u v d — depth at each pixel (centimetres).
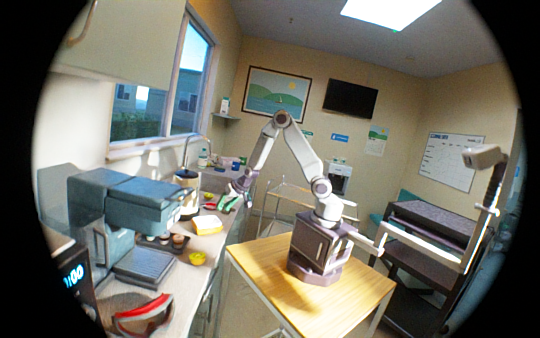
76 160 73.8
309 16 207.8
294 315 61.6
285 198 212.1
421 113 305.6
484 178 183.6
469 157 46.5
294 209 333.3
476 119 204.3
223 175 191.6
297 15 210.8
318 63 299.0
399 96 306.0
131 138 648.5
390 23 182.6
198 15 150.5
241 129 313.5
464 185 206.7
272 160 320.9
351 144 317.3
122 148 110.7
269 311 162.9
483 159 43.1
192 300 59.1
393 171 324.0
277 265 84.8
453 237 122.1
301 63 299.0
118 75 51.2
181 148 174.0
